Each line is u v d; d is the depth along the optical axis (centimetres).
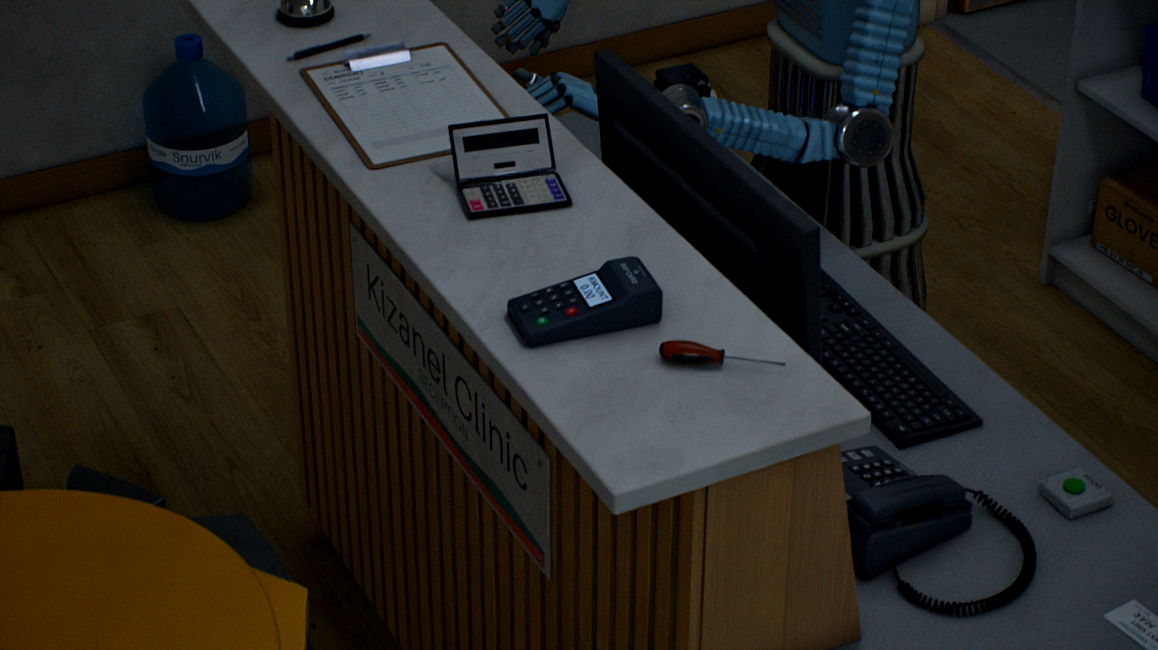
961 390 319.0
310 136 307.2
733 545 256.0
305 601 204.2
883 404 312.1
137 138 513.8
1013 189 514.5
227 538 217.0
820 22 360.3
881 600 281.1
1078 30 447.4
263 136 527.4
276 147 361.1
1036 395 446.5
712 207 285.8
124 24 498.0
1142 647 273.5
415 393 327.3
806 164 375.6
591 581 284.9
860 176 376.0
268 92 318.3
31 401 446.6
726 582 258.6
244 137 500.1
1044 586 283.2
